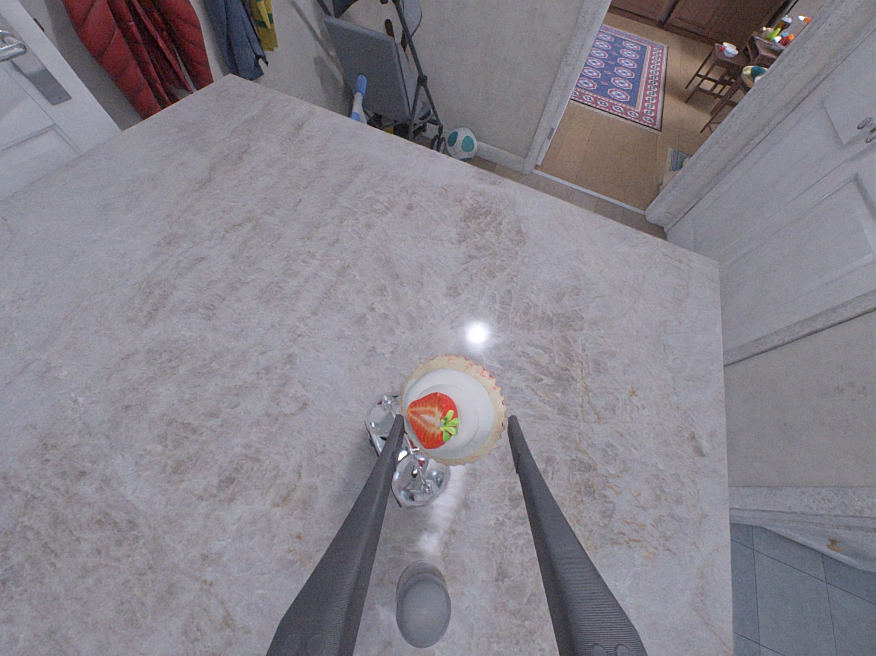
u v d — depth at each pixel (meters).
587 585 0.094
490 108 1.929
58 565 0.311
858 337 0.786
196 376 0.417
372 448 0.402
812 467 0.767
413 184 0.656
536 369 0.485
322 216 0.582
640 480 0.424
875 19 1.103
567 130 2.525
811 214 1.069
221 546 0.336
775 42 2.544
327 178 0.633
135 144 0.614
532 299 0.549
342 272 0.527
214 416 0.397
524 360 0.490
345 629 0.086
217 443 0.383
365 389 0.437
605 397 0.476
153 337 0.435
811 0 3.156
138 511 0.341
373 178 0.650
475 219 0.628
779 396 0.918
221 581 0.322
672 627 0.350
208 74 0.969
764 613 1.103
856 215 0.919
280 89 1.347
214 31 1.021
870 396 0.715
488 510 0.384
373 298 0.510
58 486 0.342
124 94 0.825
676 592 0.366
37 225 0.498
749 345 1.074
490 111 1.943
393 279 0.533
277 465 0.380
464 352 0.484
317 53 1.449
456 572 0.351
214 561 0.329
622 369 0.504
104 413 0.382
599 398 0.474
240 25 0.981
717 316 0.584
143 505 0.344
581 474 0.418
